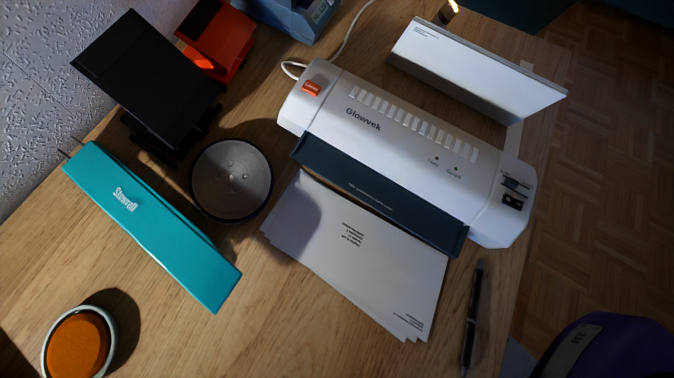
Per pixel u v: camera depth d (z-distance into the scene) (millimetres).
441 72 528
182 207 466
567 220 1157
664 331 386
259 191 450
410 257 433
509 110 500
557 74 577
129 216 396
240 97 552
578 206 1180
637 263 1092
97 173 421
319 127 472
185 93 449
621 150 1283
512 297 414
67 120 493
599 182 1222
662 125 1335
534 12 1054
